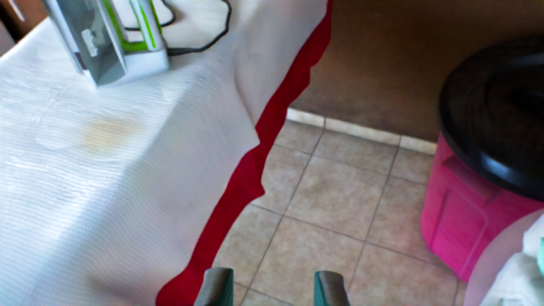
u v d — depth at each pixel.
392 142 1.837
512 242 0.804
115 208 0.702
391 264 1.553
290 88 1.349
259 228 1.687
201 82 0.846
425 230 1.542
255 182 1.148
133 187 0.725
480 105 1.126
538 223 0.719
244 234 1.679
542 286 0.633
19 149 0.797
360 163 1.816
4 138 0.816
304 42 1.257
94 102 0.849
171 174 0.797
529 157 1.024
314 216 1.694
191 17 0.978
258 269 1.591
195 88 0.837
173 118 0.798
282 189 1.780
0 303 0.619
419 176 1.752
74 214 0.694
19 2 2.184
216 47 0.897
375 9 1.445
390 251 1.581
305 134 1.937
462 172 1.124
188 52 0.873
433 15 1.384
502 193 1.087
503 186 1.050
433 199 1.399
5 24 2.372
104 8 0.780
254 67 1.013
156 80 0.869
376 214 1.672
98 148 0.779
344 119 1.863
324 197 1.739
